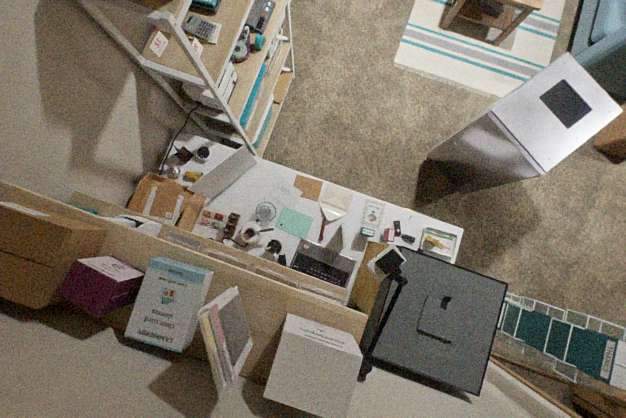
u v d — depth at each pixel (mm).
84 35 866
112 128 1095
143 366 551
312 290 946
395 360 956
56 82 834
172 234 969
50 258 556
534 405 1176
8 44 694
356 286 1335
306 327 587
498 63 2334
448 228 1410
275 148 2245
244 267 955
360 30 2375
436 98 2300
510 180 1559
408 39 2360
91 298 546
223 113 1422
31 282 550
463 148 1721
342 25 2381
